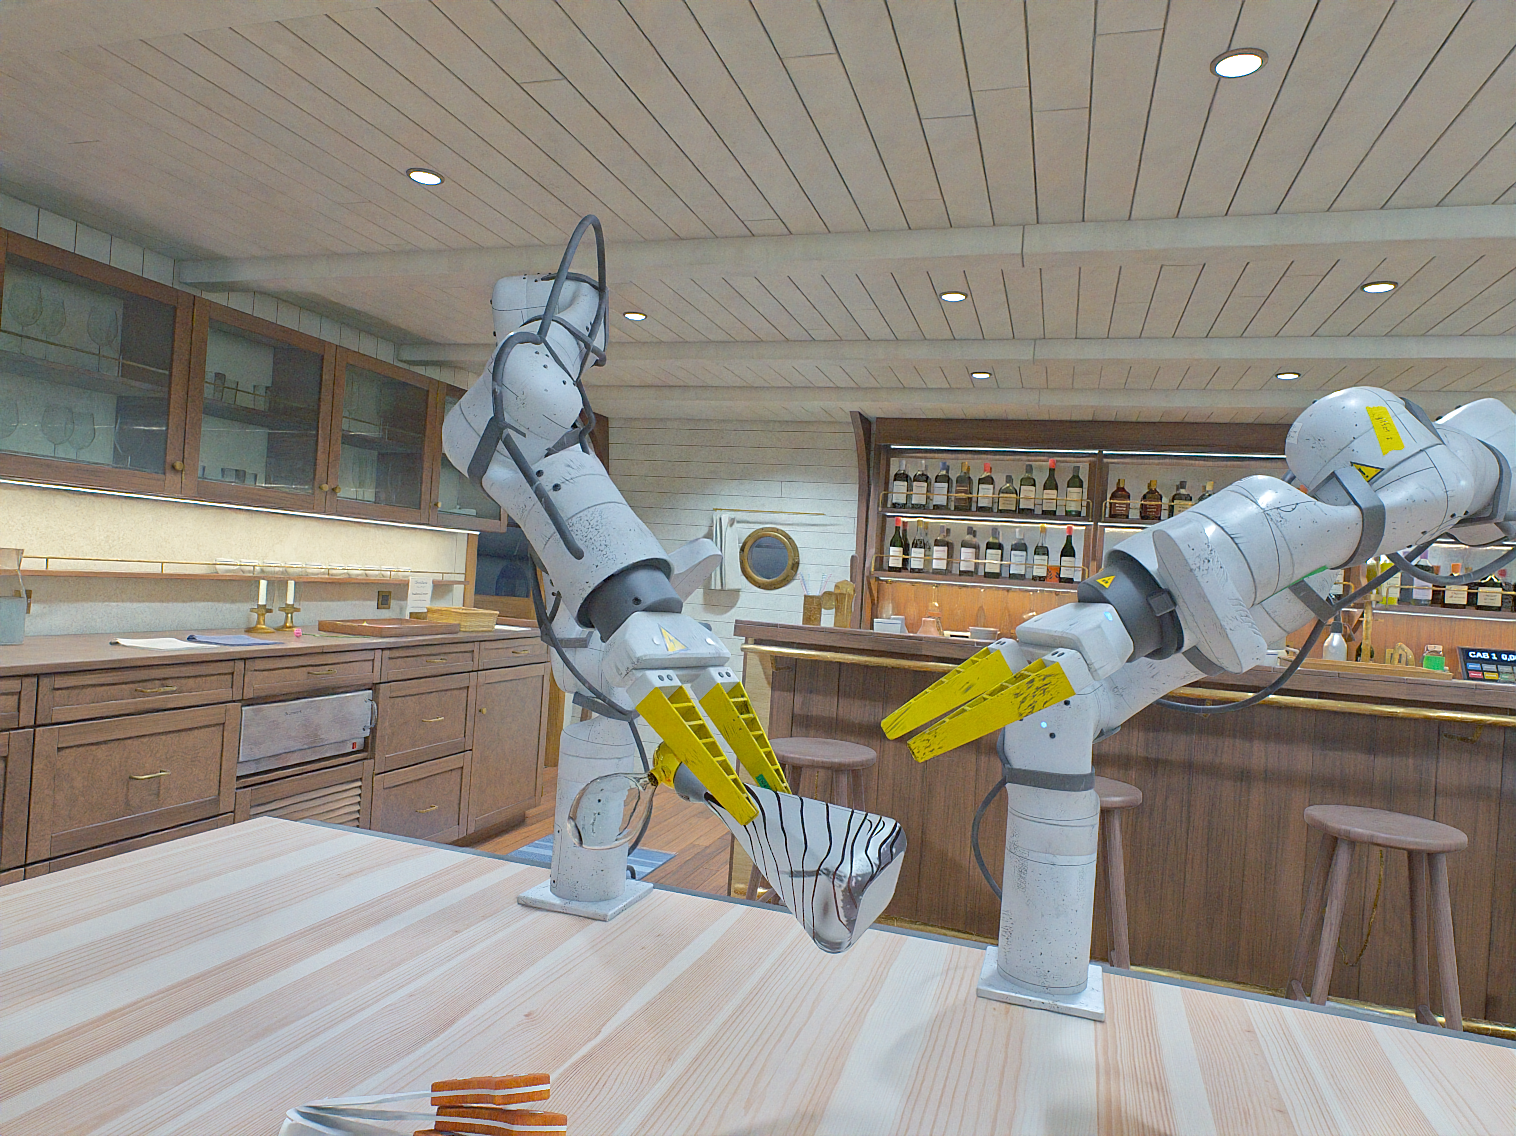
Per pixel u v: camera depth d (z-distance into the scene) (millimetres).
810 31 1594
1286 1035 937
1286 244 2193
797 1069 807
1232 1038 922
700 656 616
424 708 3660
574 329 843
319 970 933
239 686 2813
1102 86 1702
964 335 3428
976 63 1656
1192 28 1513
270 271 3069
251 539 3529
